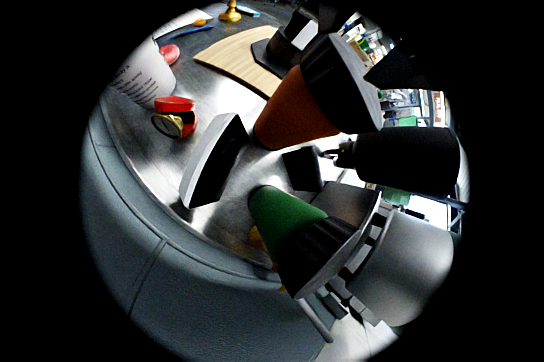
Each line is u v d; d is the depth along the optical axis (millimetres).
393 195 1428
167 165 130
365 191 190
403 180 75
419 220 65
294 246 64
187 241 111
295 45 72
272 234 92
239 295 97
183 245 99
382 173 108
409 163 58
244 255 187
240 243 218
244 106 163
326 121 64
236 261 170
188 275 69
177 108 73
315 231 65
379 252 94
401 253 60
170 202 115
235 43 78
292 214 95
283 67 140
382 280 63
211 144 97
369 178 142
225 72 114
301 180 222
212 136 97
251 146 194
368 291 73
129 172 60
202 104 128
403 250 60
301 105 60
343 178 333
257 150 201
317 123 68
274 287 169
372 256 102
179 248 89
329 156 283
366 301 67
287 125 91
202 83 109
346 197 222
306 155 179
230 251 166
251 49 100
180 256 81
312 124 70
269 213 117
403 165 68
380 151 99
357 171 158
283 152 225
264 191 179
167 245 75
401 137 62
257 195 180
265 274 199
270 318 78
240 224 225
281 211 107
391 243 85
